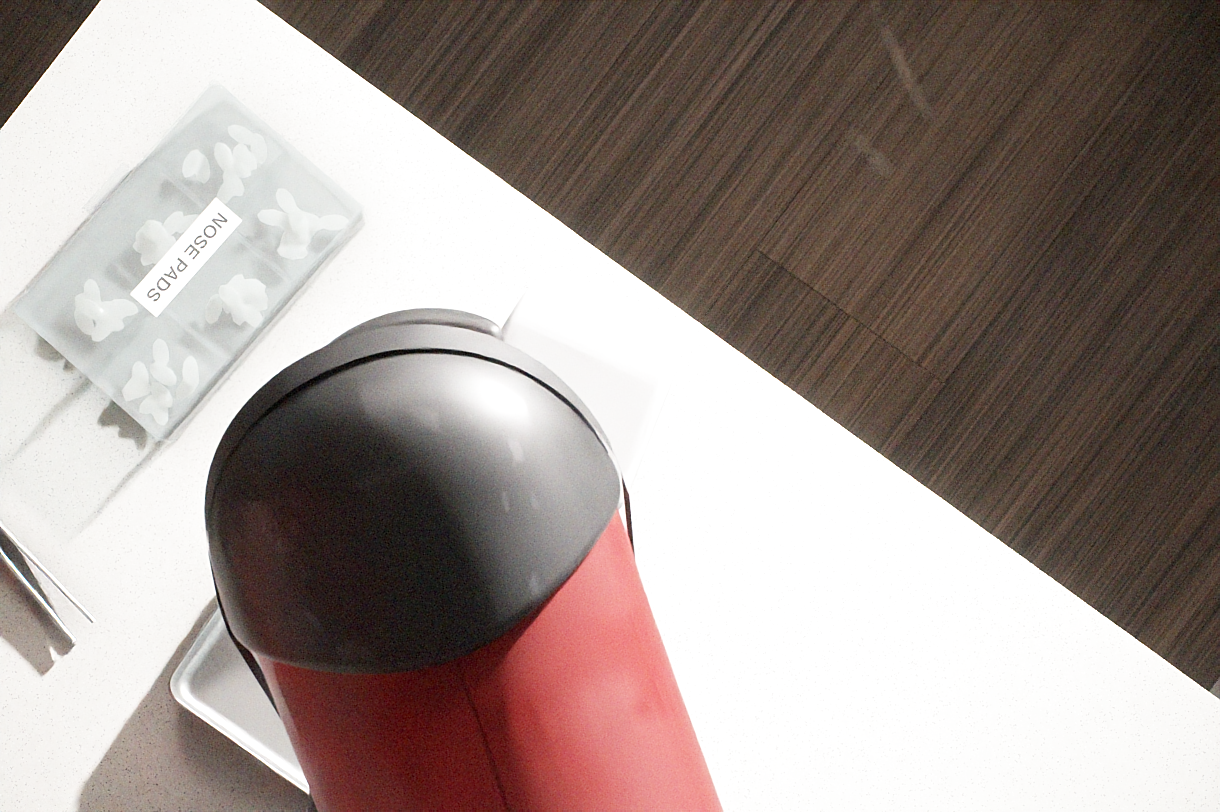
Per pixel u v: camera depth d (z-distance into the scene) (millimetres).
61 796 911
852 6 1863
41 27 1924
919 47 1854
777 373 1831
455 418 493
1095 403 1805
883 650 889
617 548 516
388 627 489
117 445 927
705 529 901
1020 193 1831
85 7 1923
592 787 489
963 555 891
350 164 933
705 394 908
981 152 1838
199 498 921
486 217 925
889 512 895
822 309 1834
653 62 1872
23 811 912
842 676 889
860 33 1859
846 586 893
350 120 935
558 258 920
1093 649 882
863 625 891
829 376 1827
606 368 693
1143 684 878
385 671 491
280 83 940
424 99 1886
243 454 507
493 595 488
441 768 490
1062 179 1830
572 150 1869
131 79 946
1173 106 1829
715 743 890
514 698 490
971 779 880
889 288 1831
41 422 931
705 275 1846
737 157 1856
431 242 925
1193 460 1793
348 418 493
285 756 901
